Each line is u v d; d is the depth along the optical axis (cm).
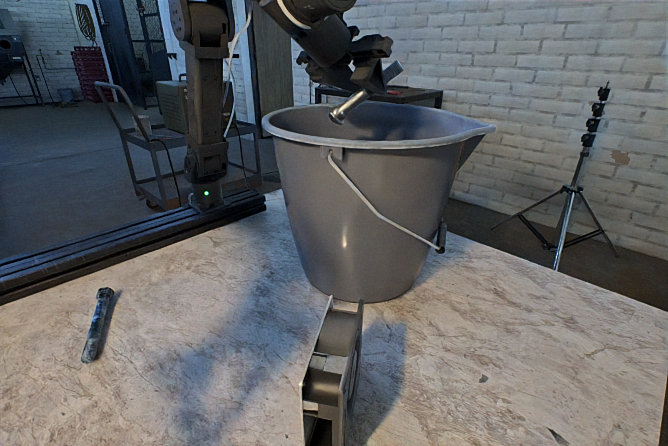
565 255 213.4
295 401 40.2
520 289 59.2
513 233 238.2
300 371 43.9
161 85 237.4
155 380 42.5
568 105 217.1
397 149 39.4
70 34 748.3
